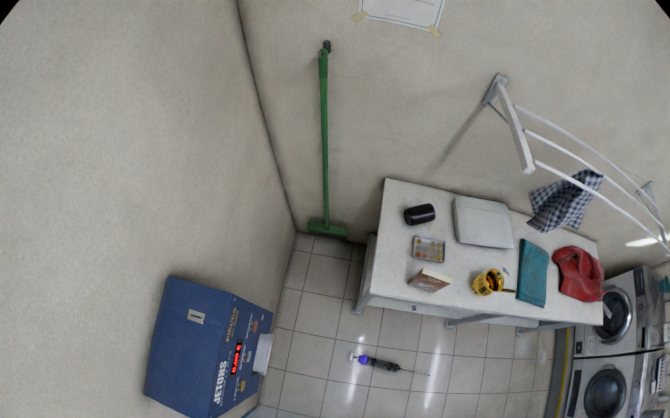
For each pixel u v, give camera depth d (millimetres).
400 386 1640
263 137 948
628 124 365
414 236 1046
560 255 1001
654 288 800
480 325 1781
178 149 481
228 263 896
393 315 1805
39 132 133
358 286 1869
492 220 994
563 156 676
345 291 1856
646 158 405
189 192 573
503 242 978
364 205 1427
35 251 176
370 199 1354
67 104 164
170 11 250
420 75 606
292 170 1223
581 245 1066
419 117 769
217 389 495
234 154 758
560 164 718
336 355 1709
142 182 398
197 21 337
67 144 195
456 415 1555
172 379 466
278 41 559
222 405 527
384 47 541
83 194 258
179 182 521
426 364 1690
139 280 441
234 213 867
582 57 297
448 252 1027
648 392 559
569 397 1326
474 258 1021
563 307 949
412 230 1055
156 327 502
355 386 1639
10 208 117
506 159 821
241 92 667
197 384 467
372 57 583
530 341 1727
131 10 168
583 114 468
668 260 781
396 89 680
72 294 258
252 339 725
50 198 191
